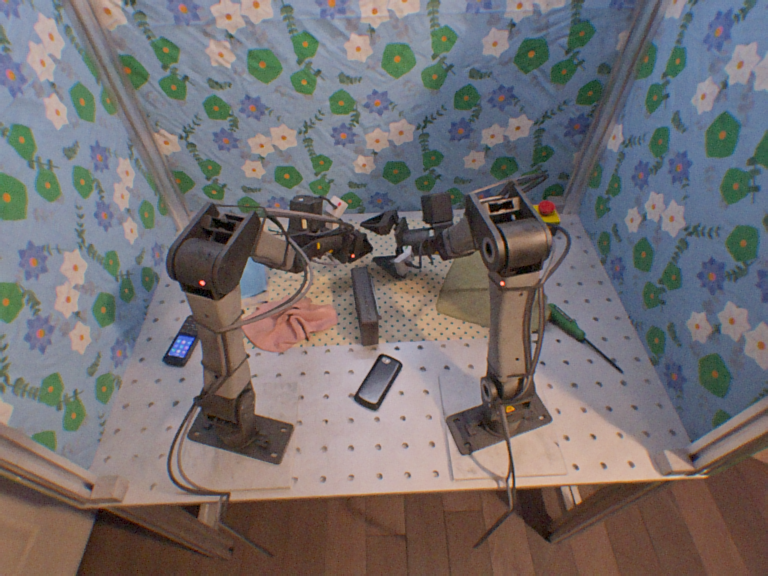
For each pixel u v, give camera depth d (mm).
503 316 642
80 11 766
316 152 1054
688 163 765
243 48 863
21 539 1114
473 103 972
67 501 717
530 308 646
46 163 707
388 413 837
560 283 1036
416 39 863
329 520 1396
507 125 1018
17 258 640
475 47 879
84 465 766
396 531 1372
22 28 667
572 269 1063
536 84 944
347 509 1415
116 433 834
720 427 669
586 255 1091
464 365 900
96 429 804
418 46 873
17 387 630
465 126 1015
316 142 1033
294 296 641
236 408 700
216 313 596
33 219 674
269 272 1077
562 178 1144
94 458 794
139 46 852
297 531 1377
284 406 839
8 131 634
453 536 1359
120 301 899
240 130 1001
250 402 728
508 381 703
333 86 930
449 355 916
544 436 791
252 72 900
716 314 717
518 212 641
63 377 725
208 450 788
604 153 1036
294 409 835
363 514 1405
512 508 723
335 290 1035
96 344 815
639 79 890
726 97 677
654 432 802
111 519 1411
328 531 1376
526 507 1407
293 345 940
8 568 1071
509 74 924
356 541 1356
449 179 1132
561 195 1188
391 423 825
